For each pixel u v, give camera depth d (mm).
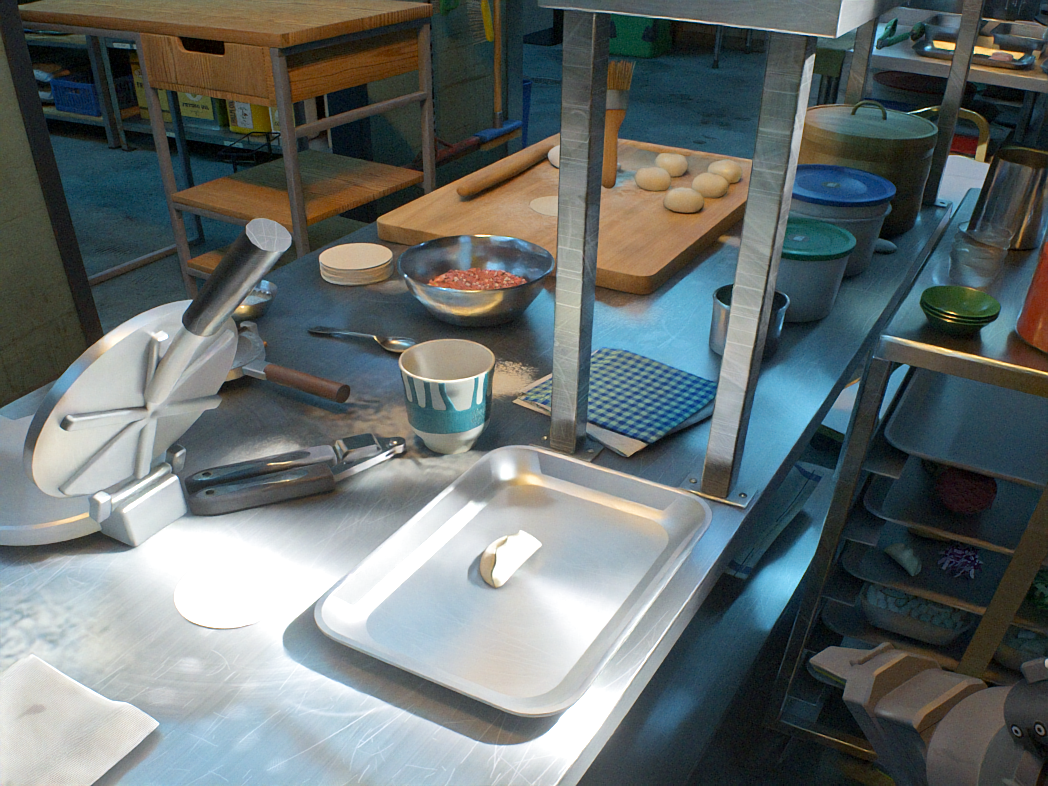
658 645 687
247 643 684
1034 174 1130
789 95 607
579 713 632
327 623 673
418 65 2442
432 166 2615
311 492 829
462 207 1356
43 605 713
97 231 3476
